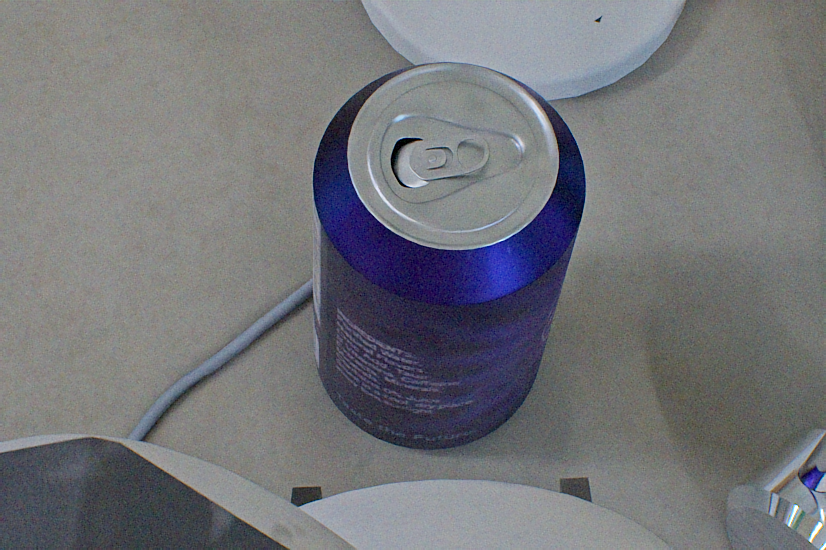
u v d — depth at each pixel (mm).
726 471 539
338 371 509
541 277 443
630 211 568
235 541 124
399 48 582
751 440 543
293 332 549
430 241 430
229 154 569
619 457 539
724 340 554
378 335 466
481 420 518
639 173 572
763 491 492
